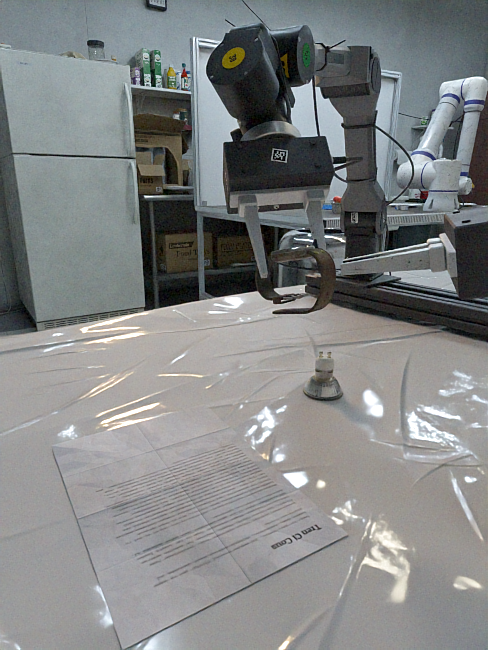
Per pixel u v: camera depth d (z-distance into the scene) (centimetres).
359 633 26.3
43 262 295.9
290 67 48.3
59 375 61.0
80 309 316.4
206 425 48.5
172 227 424.0
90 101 286.7
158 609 27.7
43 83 270.9
